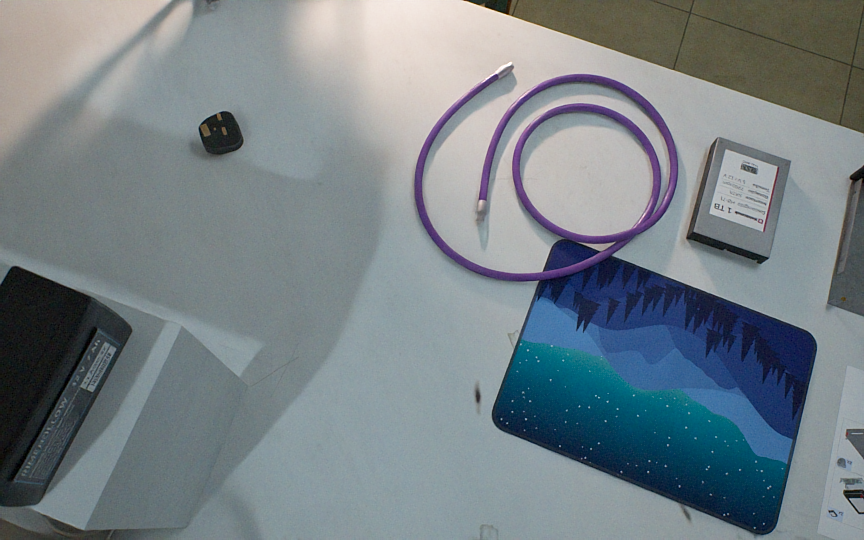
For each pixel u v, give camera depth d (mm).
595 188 1026
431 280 975
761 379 952
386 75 1066
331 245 983
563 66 1084
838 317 985
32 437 535
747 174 1014
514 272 983
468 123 1049
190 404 730
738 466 916
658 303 977
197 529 868
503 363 945
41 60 1049
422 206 995
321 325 950
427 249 988
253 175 1009
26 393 523
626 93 1068
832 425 940
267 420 910
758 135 1064
